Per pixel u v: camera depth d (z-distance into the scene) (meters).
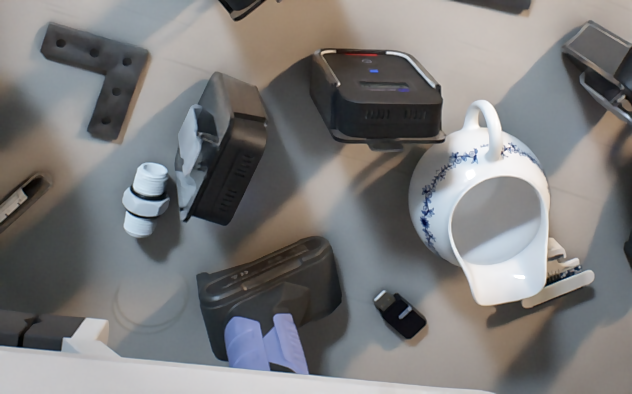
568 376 0.714
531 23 0.626
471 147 0.583
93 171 0.580
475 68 0.625
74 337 0.191
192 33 0.572
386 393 0.156
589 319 0.704
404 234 0.646
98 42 0.556
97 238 0.593
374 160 0.625
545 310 0.692
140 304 0.612
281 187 0.614
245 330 0.556
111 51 0.559
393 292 0.656
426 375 0.682
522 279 0.582
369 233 0.639
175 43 0.571
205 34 0.574
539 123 0.648
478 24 0.617
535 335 0.696
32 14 0.546
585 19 0.635
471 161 0.575
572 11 0.631
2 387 0.141
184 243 0.608
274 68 0.591
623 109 0.587
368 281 0.649
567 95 0.648
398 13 0.601
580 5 0.631
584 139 0.660
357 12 0.594
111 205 0.589
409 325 0.655
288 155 0.609
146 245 0.602
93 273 0.598
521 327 0.691
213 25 0.574
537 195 0.584
